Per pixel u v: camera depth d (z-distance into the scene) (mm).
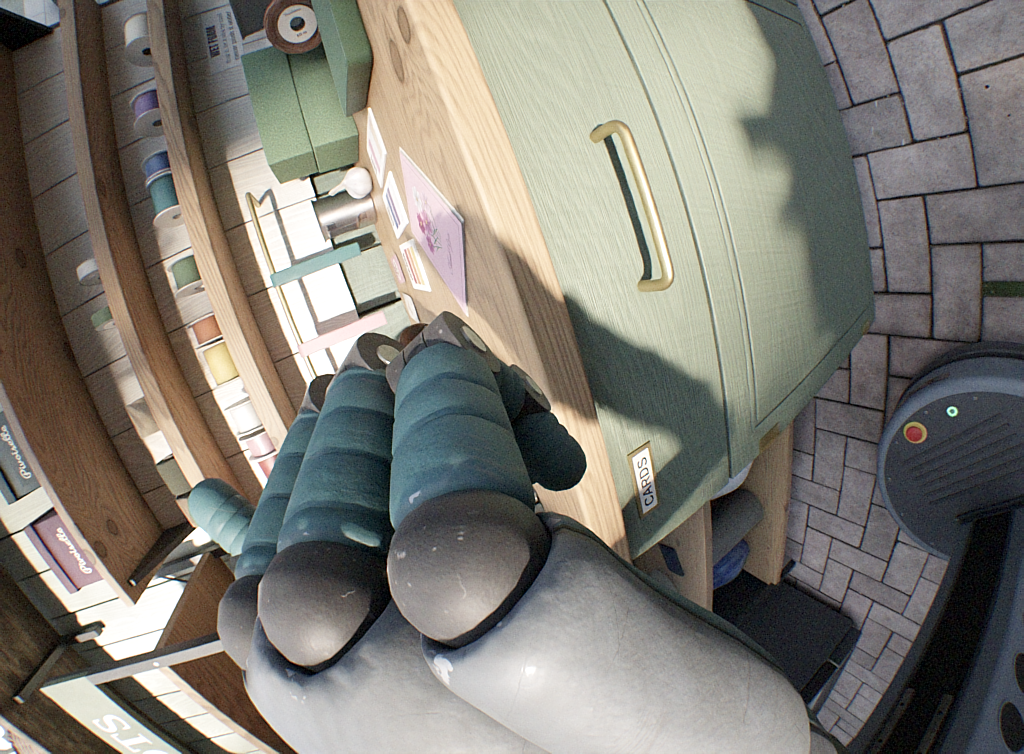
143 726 321
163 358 559
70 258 491
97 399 545
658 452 322
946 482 379
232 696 431
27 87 371
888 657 628
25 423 343
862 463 714
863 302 499
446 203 275
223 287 541
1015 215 273
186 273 522
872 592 700
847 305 464
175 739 603
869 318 529
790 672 714
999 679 132
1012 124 230
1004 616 171
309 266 615
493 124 214
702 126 302
